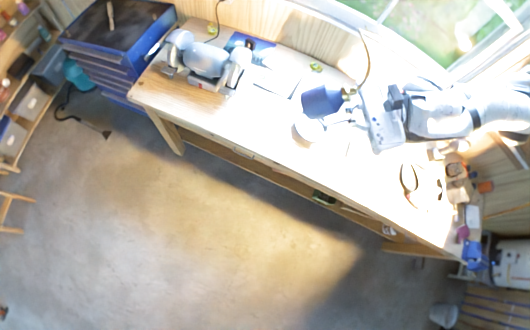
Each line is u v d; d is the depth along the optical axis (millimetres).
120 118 1842
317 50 899
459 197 682
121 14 964
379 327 1356
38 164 1727
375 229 1404
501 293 893
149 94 879
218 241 1583
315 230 1602
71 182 1685
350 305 1431
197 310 1443
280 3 749
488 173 756
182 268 1527
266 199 1665
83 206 1633
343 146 824
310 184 953
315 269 1522
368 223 1417
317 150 815
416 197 768
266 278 1511
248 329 1403
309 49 918
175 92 881
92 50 931
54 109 1886
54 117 1829
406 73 709
